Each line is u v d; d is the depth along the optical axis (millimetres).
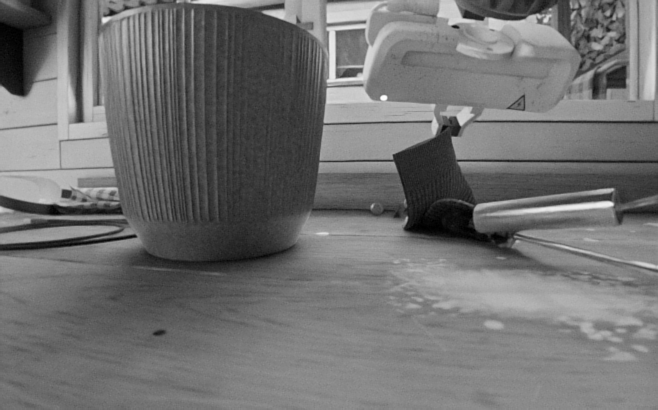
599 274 181
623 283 163
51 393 77
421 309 139
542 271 192
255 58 198
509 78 284
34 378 82
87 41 770
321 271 202
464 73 282
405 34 255
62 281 169
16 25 745
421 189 337
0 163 822
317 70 243
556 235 316
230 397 80
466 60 274
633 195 534
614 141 552
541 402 75
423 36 256
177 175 197
